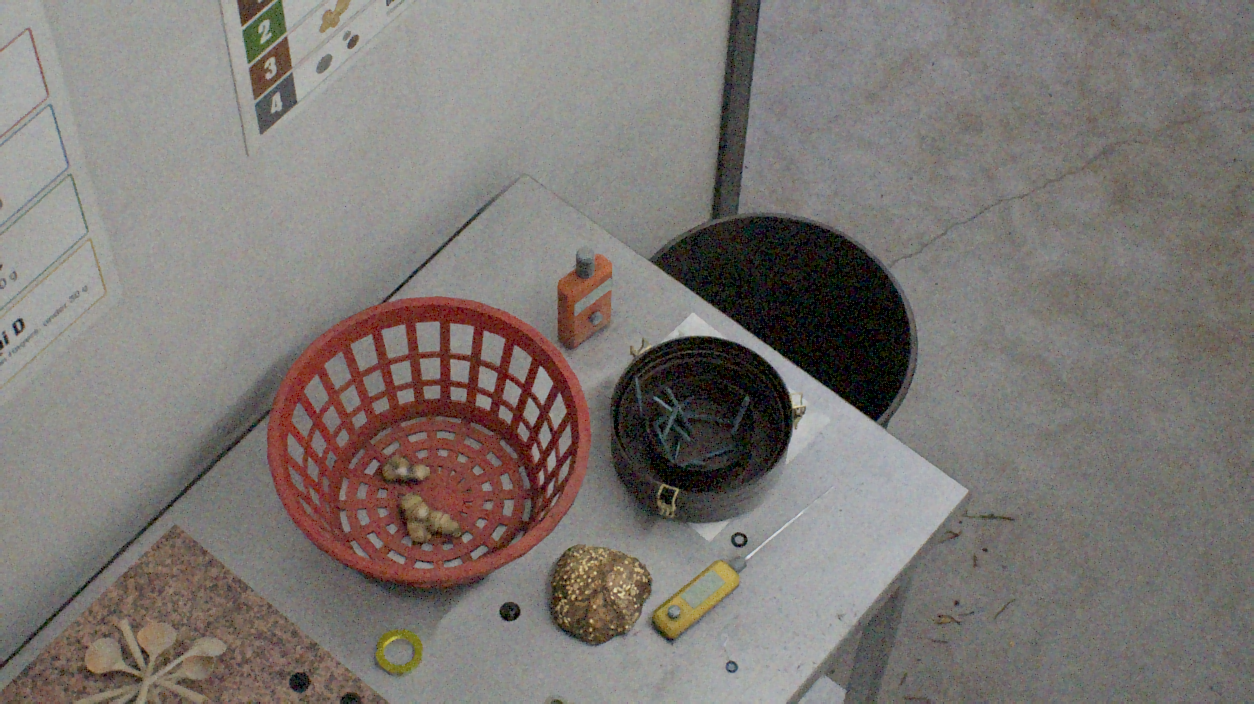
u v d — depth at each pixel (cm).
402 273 293.4
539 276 289.0
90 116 218.1
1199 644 357.1
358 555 251.0
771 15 420.3
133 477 267.0
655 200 348.6
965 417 377.7
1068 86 413.3
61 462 251.5
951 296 389.7
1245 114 410.9
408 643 263.2
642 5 304.1
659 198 349.4
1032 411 378.4
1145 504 369.8
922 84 412.8
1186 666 355.2
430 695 259.9
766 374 276.0
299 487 273.2
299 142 253.2
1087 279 392.0
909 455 276.7
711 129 350.0
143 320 248.3
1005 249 394.8
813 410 279.6
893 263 392.9
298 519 253.1
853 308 344.2
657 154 338.6
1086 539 366.5
